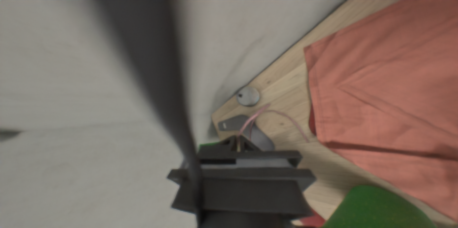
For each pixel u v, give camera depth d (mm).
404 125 105
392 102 107
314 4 135
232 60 192
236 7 115
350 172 139
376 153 114
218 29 133
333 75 138
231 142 116
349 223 82
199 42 142
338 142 142
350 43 127
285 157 80
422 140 99
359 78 121
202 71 199
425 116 96
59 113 203
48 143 233
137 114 296
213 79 233
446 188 87
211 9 111
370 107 117
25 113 180
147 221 234
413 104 100
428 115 95
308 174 66
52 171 215
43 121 213
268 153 84
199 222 60
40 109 180
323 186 164
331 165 154
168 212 256
